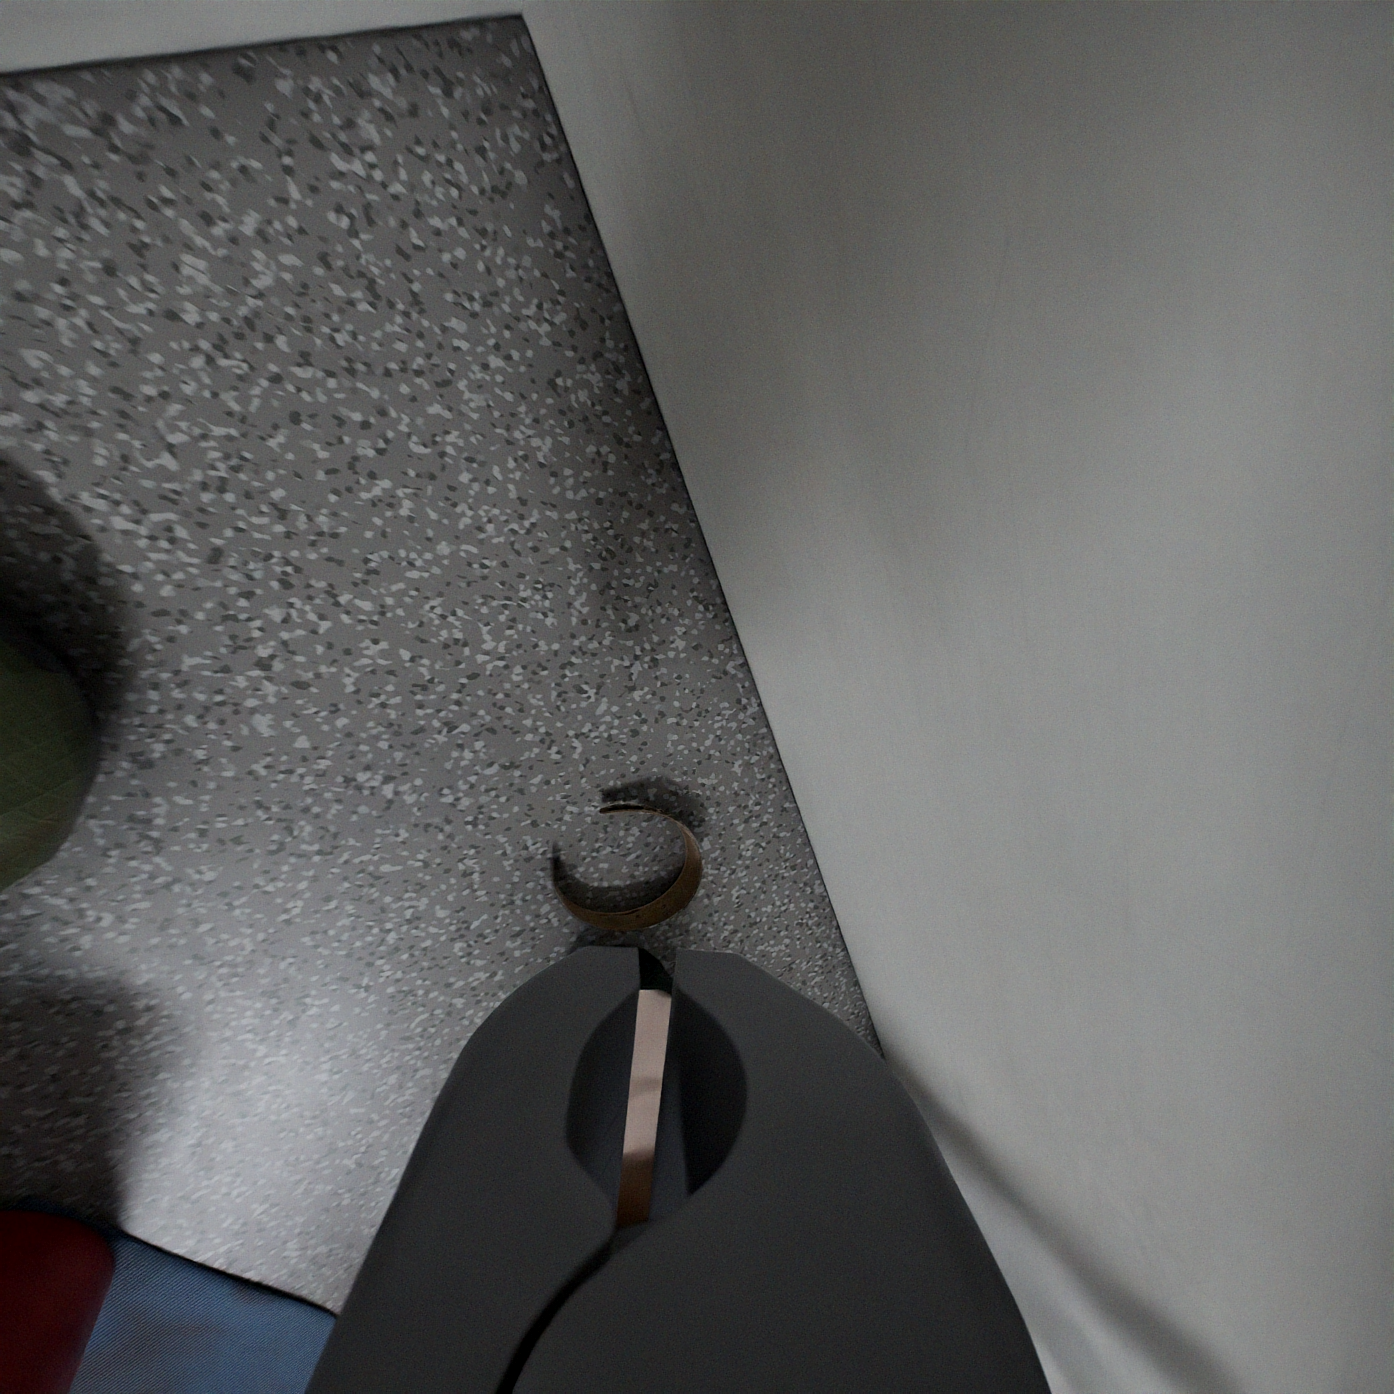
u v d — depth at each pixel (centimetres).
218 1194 23.5
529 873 24.4
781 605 20.7
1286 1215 14.4
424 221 17.0
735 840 27.9
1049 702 12.9
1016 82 8.1
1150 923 13.5
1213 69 6.6
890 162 10.1
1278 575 8.4
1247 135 6.6
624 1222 32.0
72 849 18.4
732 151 12.8
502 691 21.8
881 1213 7.1
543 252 18.3
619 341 19.8
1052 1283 31.7
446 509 19.4
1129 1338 26.5
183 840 19.4
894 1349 5.7
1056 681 12.4
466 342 18.3
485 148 17.1
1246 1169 14.8
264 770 19.7
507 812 23.3
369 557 19.0
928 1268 6.5
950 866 19.7
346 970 22.7
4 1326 18.2
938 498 12.7
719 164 13.3
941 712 16.1
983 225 9.4
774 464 17.0
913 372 11.7
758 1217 6.9
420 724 21.1
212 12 13.9
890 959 28.5
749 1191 7.2
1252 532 8.4
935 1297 6.2
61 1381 18.9
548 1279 6.1
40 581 16.3
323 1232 25.8
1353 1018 10.6
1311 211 6.5
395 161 16.4
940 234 10.0
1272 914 10.9
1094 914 14.9
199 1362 25.3
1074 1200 24.3
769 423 16.3
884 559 15.1
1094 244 8.3
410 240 17.1
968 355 10.6
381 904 22.5
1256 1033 12.5
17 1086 19.7
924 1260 6.6
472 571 20.2
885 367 12.2
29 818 14.8
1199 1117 15.3
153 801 18.8
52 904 18.6
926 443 12.3
